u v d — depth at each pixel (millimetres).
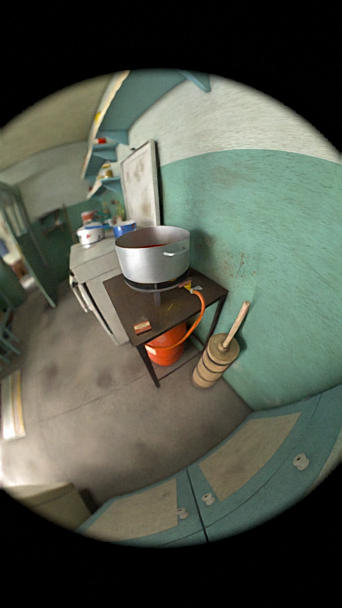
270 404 516
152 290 475
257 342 516
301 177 122
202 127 207
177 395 871
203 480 267
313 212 149
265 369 509
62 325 1451
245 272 447
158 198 655
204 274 665
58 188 1298
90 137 861
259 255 364
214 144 236
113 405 841
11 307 1686
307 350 292
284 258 289
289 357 372
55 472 385
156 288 468
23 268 2849
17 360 1096
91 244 801
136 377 995
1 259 1355
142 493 311
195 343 1114
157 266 408
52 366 1069
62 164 1068
